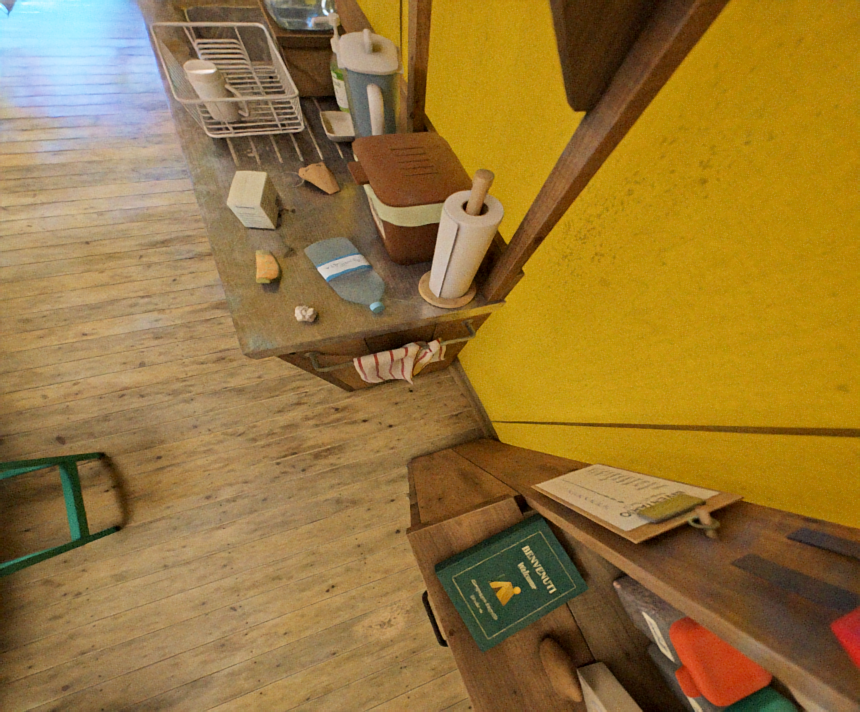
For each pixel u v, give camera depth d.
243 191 0.541
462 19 0.492
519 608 0.426
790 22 0.203
